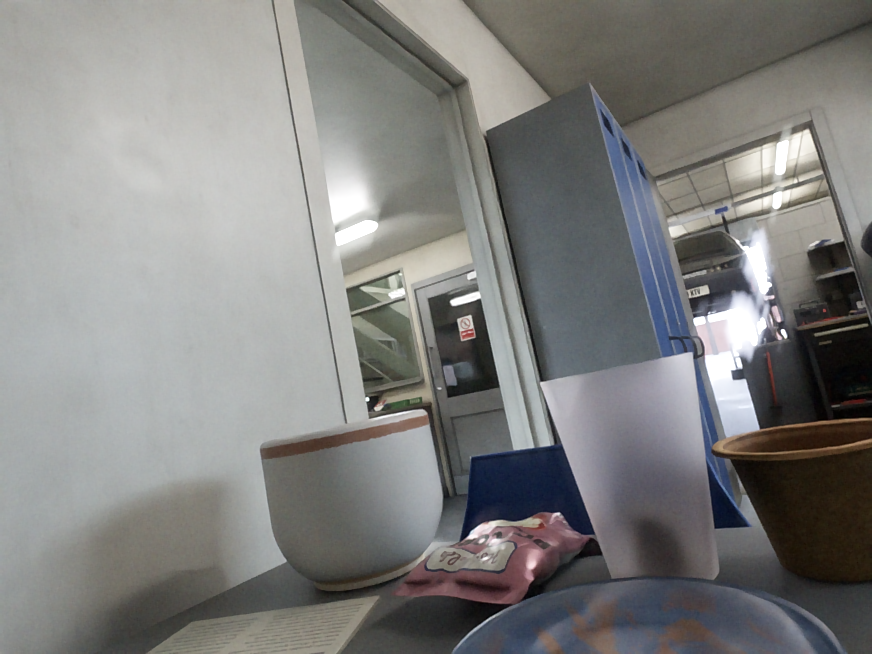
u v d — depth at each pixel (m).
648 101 3.287
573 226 1.769
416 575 0.459
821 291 5.122
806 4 2.621
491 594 0.407
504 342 1.858
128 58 0.783
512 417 1.837
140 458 0.658
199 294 0.786
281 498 0.552
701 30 2.660
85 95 0.713
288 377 0.890
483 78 2.111
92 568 0.587
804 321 4.973
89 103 0.715
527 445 1.807
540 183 1.831
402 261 5.434
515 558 0.424
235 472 0.764
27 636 0.526
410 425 0.578
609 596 0.377
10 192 0.610
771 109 3.126
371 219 4.271
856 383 4.829
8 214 0.603
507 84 2.367
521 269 1.859
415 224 4.667
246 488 0.772
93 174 0.696
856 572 0.358
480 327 4.999
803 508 0.368
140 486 0.650
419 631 0.422
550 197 1.811
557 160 1.802
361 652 0.406
